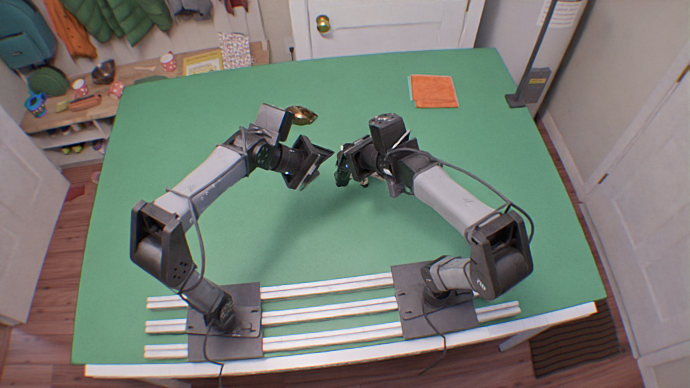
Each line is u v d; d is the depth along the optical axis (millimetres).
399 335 934
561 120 2229
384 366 1686
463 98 1357
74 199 2136
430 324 893
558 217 1110
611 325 1729
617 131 1734
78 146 2195
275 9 1991
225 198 1148
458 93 1370
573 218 1108
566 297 982
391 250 1063
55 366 1621
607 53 1702
